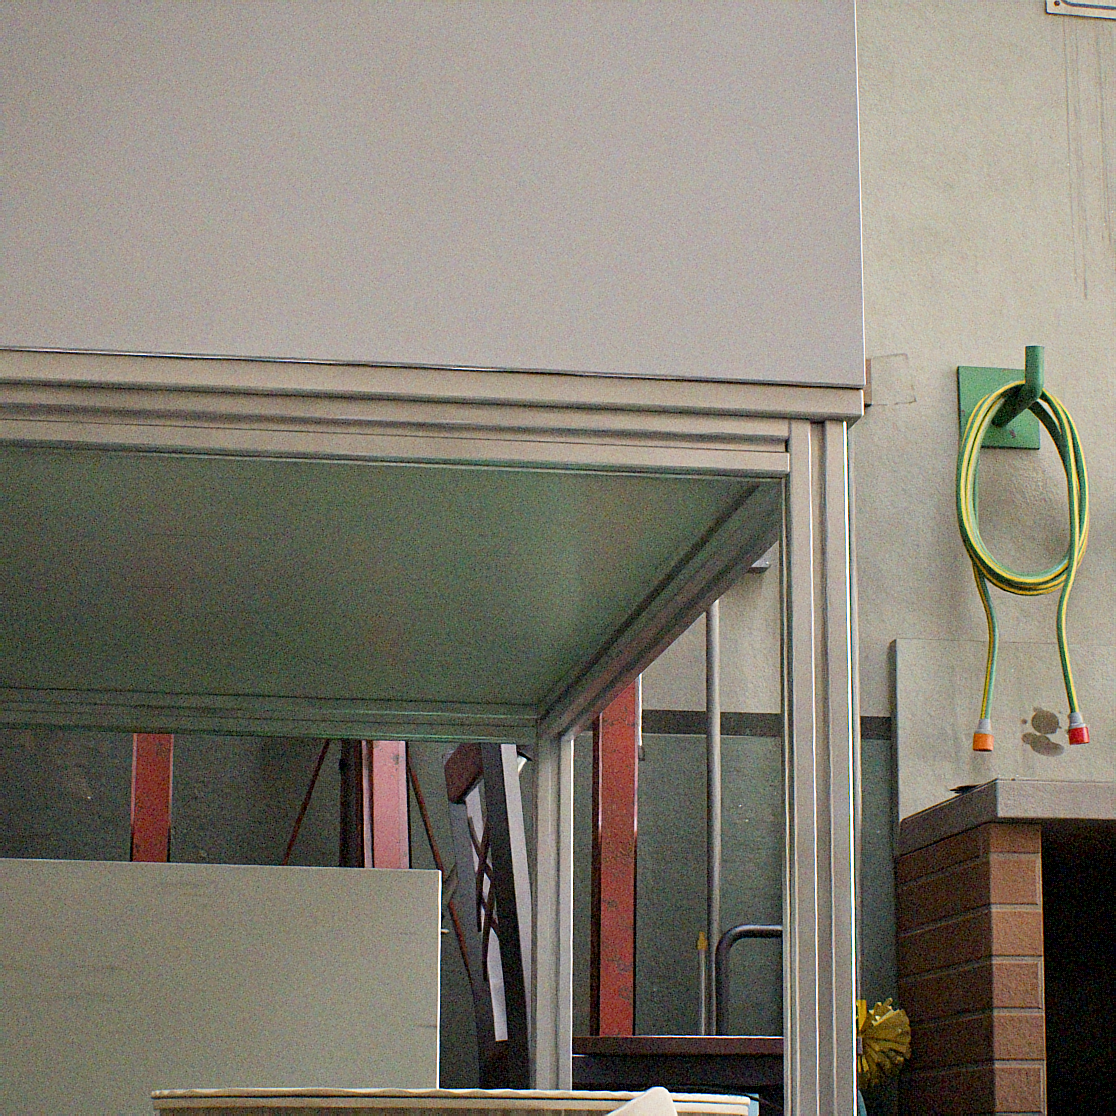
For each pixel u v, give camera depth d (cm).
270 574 236.7
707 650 438.4
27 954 204.3
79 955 204.9
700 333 185.1
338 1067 205.9
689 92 188.8
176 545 226.0
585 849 439.9
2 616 255.6
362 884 209.1
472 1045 430.5
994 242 473.7
